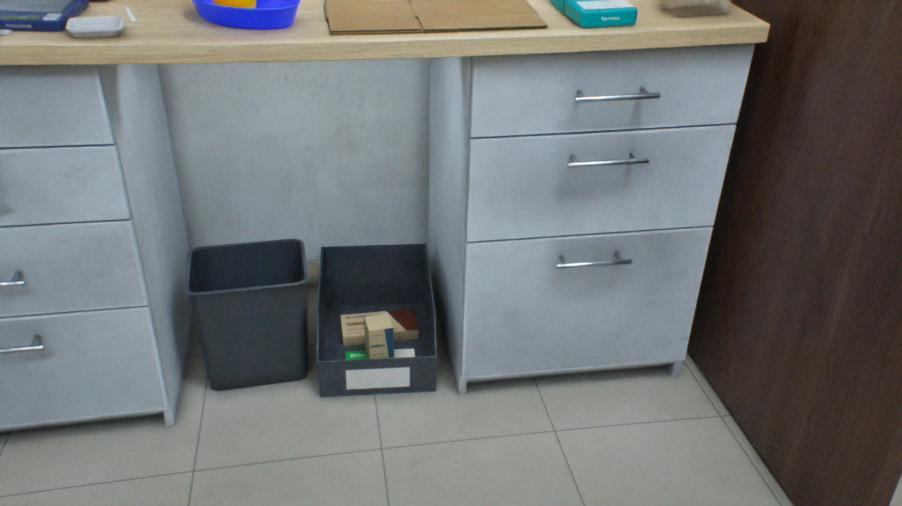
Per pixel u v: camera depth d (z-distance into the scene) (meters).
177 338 2.001
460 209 1.797
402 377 1.978
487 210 1.726
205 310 1.863
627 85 1.631
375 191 2.296
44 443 1.856
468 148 1.664
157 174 1.895
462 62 1.657
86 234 1.608
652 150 1.717
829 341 1.569
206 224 2.264
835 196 1.520
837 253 1.526
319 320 1.988
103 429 1.892
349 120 2.176
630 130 1.688
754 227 1.795
